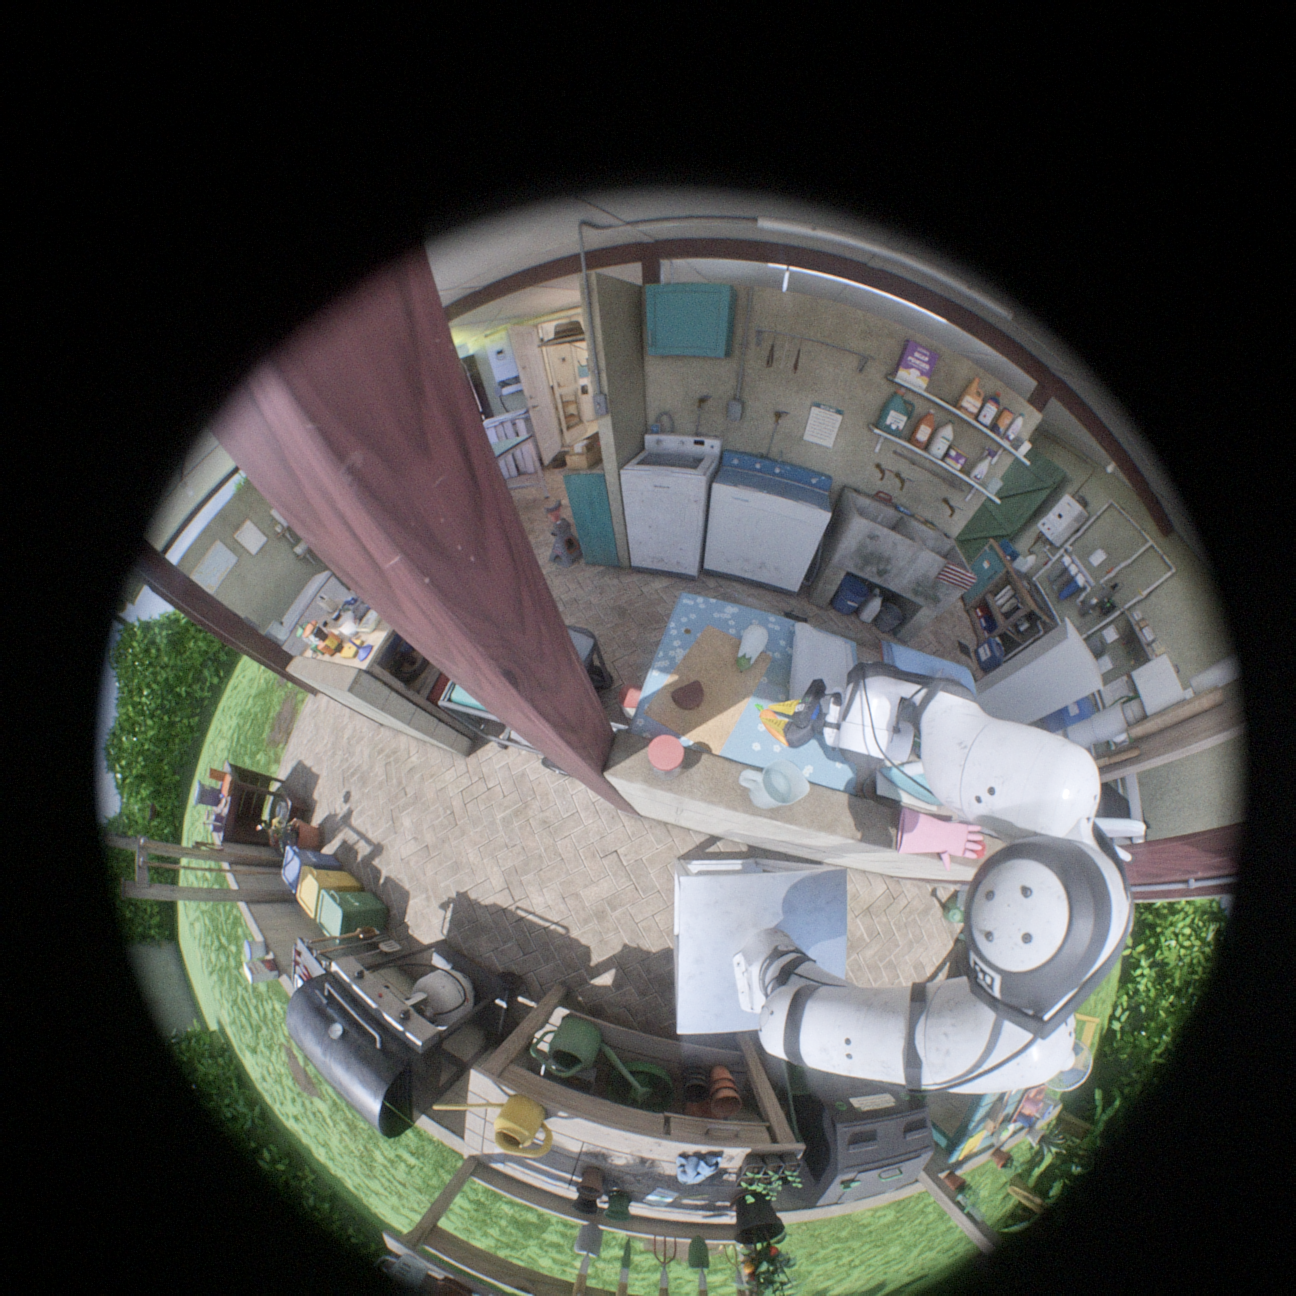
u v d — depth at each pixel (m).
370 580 0.126
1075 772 0.092
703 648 0.850
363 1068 0.341
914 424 0.745
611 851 1.517
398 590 0.137
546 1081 0.613
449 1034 0.686
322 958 0.827
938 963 1.249
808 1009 0.257
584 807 1.580
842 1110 0.587
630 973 1.322
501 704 0.332
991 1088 0.063
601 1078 0.967
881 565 1.425
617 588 2.069
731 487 1.343
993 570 1.665
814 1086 0.895
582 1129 0.469
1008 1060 0.058
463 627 0.181
